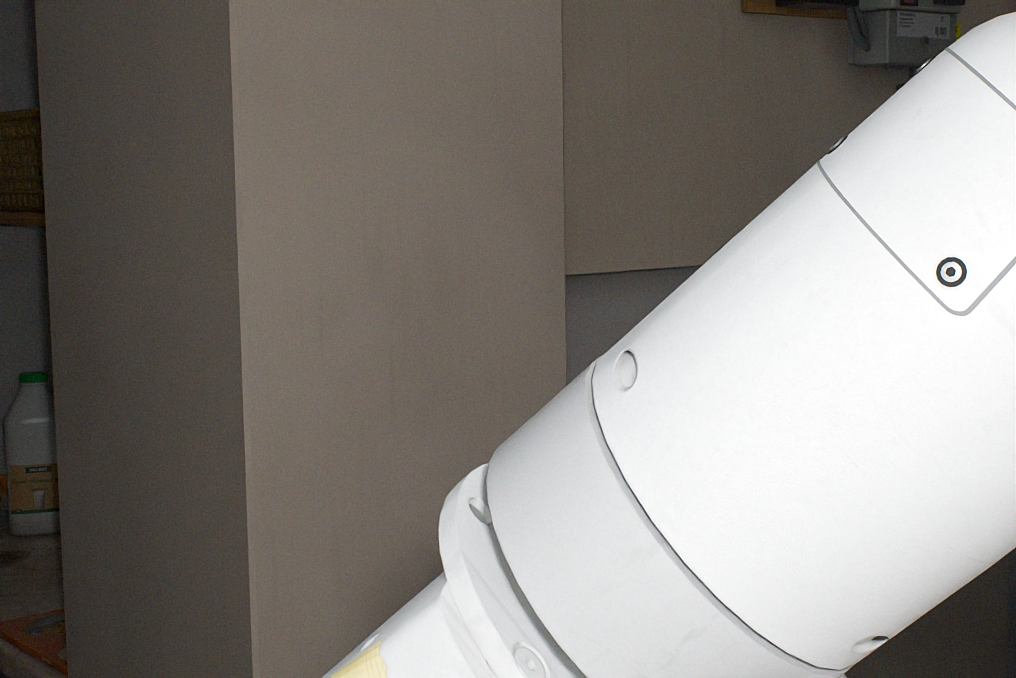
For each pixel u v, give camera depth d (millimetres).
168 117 1314
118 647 1493
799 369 250
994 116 239
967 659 2071
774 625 262
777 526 255
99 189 1442
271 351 1254
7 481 2330
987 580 2085
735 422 256
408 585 1355
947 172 241
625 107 1626
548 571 273
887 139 254
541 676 279
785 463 252
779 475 252
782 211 267
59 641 1773
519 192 1397
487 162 1372
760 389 254
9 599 1985
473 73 1356
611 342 1739
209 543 1316
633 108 1633
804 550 255
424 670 276
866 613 263
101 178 1437
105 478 1486
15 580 2079
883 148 253
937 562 258
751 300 260
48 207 1547
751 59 1735
